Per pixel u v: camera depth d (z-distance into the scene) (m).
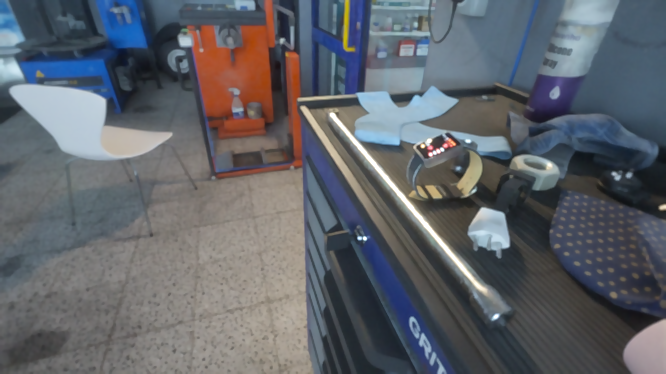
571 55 0.472
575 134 0.430
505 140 0.465
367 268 0.363
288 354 1.178
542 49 0.672
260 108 2.744
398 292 0.288
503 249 0.287
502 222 0.291
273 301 1.368
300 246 1.654
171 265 1.514
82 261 1.514
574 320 0.229
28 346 1.167
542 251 0.287
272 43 2.578
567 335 0.218
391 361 0.283
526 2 0.691
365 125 0.508
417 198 0.343
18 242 1.602
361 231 0.351
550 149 0.460
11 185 2.014
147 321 1.268
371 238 0.334
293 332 1.252
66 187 2.018
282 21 2.731
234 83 2.676
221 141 2.656
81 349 1.165
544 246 0.292
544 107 0.521
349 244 0.396
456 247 0.287
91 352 1.157
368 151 0.443
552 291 0.250
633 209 0.330
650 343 0.169
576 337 0.217
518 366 0.199
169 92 3.683
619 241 0.288
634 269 0.254
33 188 1.995
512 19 0.730
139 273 1.467
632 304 0.225
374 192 0.356
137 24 3.157
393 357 0.279
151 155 2.409
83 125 1.382
